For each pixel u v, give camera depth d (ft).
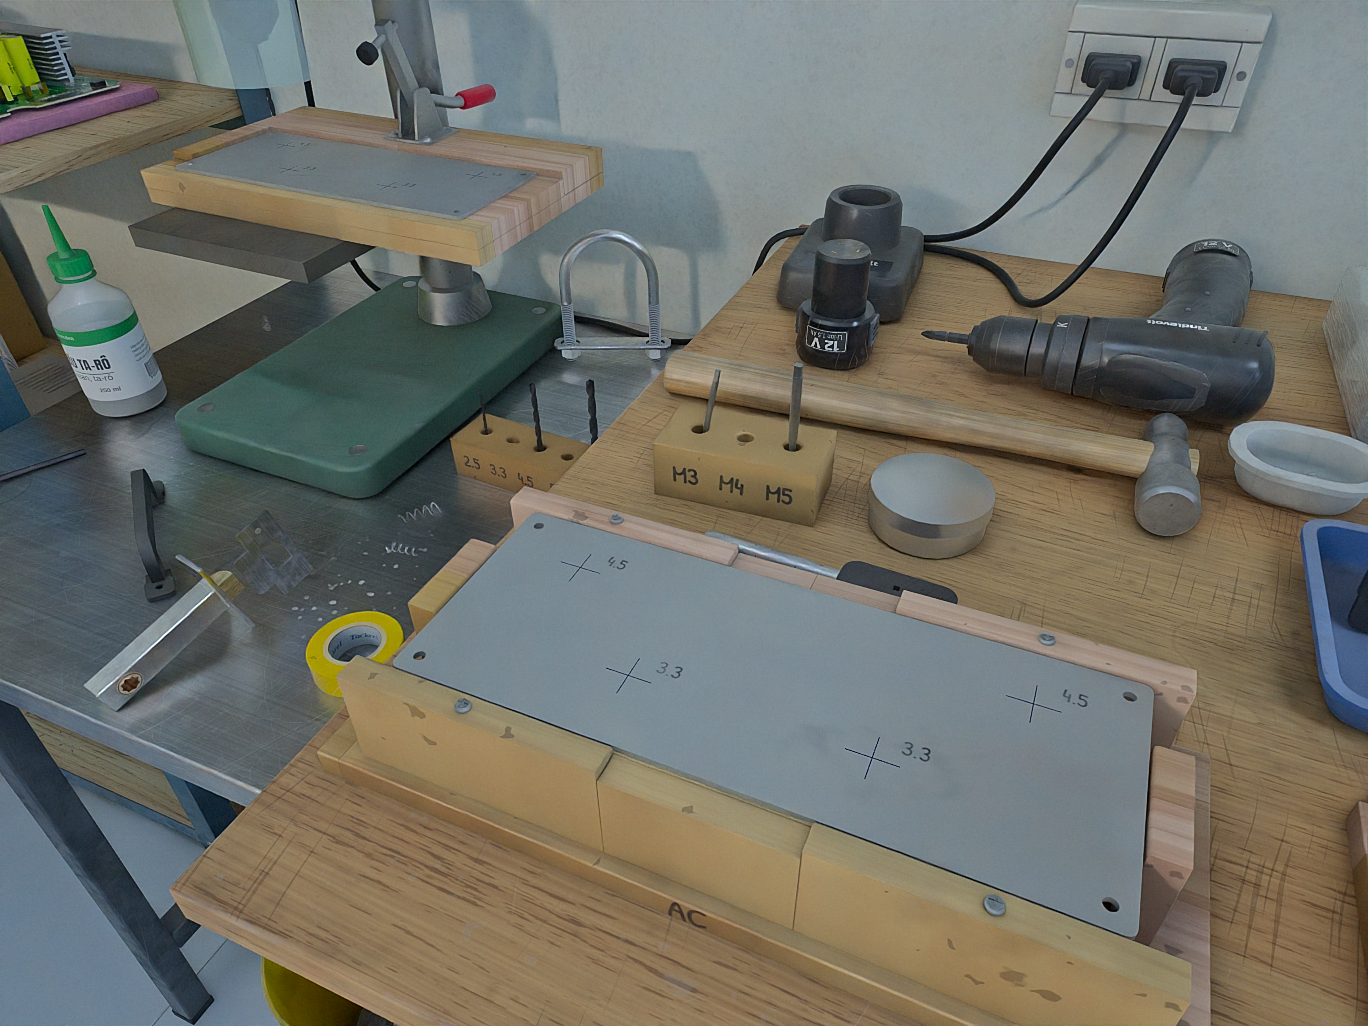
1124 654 1.123
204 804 3.853
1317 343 2.133
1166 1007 0.822
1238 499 1.675
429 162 2.353
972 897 0.879
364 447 2.408
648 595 1.215
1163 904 0.945
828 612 1.189
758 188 2.760
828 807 0.962
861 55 2.443
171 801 4.086
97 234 4.120
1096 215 2.431
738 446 1.617
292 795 1.193
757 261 2.720
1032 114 2.359
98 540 2.276
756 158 2.711
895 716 1.055
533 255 3.229
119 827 4.365
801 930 0.999
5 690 1.934
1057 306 2.297
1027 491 1.697
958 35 2.327
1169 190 2.332
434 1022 0.978
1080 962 0.836
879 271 2.204
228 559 2.217
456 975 1.012
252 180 2.245
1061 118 2.338
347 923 1.059
